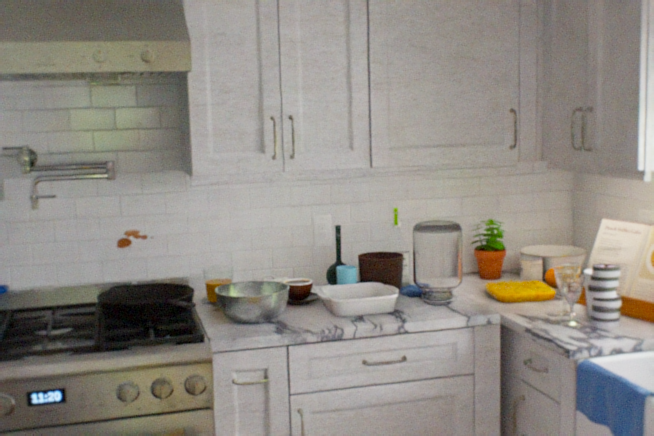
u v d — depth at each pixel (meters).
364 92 2.762
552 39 2.839
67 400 2.260
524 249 3.236
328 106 2.745
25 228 2.843
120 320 2.613
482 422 2.681
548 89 2.881
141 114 2.896
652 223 2.870
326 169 2.760
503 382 2.753
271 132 2.698
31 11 2.412
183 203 2.970
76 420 2.273
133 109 2.887
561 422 2.362
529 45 2.895
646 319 2.483
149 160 2.922
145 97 2.892
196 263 3.008
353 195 3.128
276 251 3.078
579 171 2.758
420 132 2.838
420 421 2.631
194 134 2.636
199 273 3.015
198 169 2.653
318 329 2.502
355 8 2.720
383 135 2.797
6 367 2.212
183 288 2.829
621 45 2.475
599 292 2.423
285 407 2.502
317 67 2.720
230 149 2.679
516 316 2.589
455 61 2.839
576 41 2.708
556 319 2.539
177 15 2.497
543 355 2.439
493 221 3.289
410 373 2.593
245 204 3.027
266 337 2.442
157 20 2.458
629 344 2.283
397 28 2.773
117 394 2.289
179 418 2.346
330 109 2.748
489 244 3.097
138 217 2.936
